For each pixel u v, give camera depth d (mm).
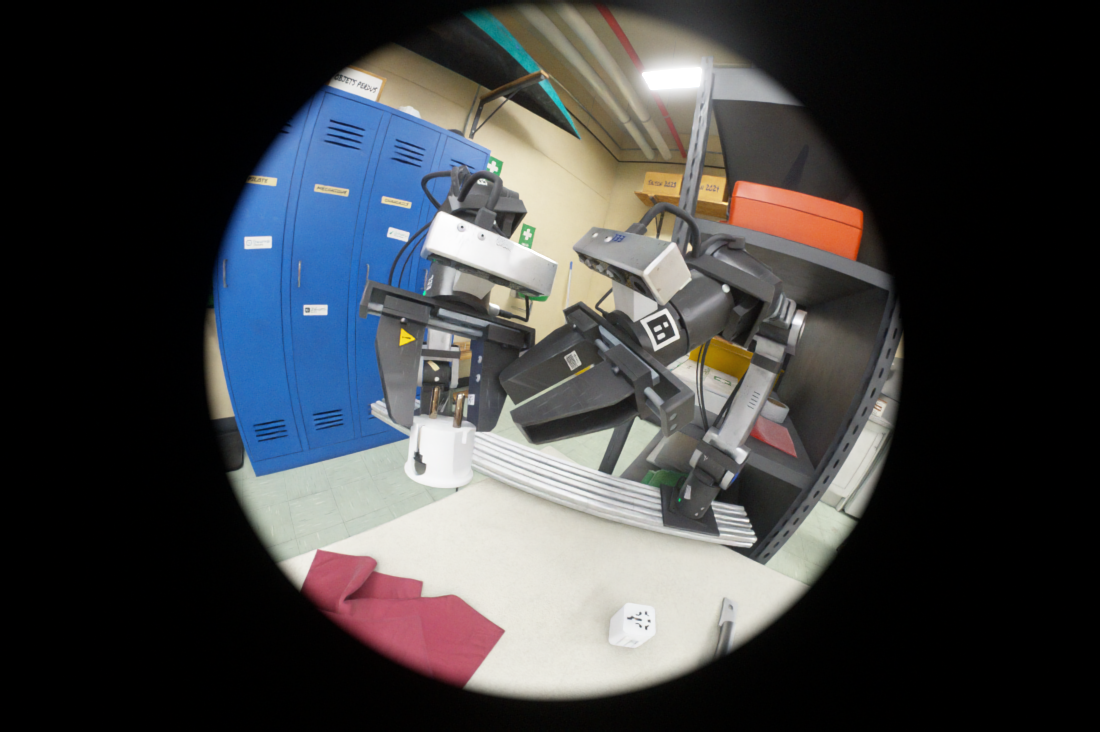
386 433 1394
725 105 500
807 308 897
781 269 591
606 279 3311
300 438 970
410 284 1249
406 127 889
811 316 820
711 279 182
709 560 375
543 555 364
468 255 149
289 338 844
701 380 461
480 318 216
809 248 364
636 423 2481
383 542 302
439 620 220
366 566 241
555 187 2381
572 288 3200
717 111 540
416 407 632
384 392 172
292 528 688
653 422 2543
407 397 164
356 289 1035
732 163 782
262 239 636
